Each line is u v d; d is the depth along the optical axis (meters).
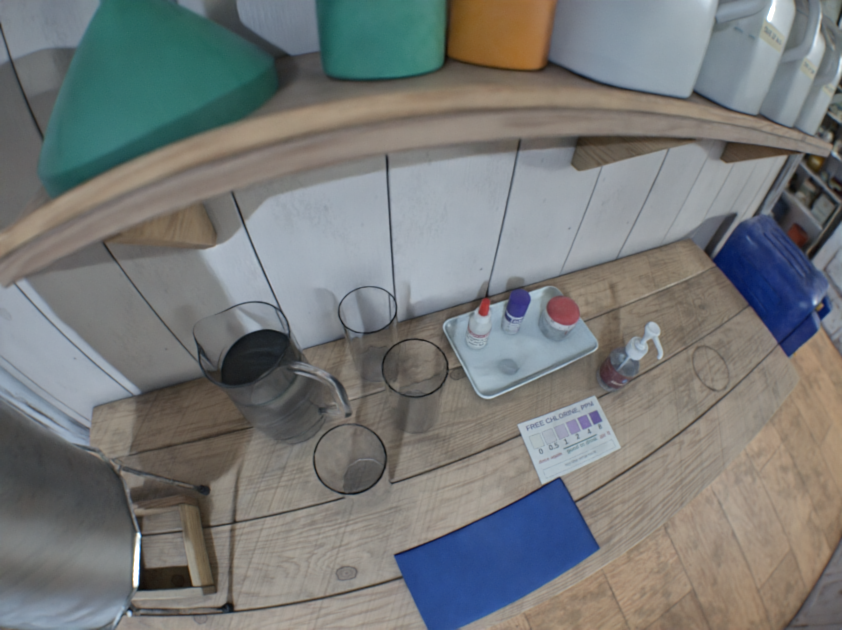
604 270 0.721
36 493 0.131
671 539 0.976
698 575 0.859
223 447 0.475
